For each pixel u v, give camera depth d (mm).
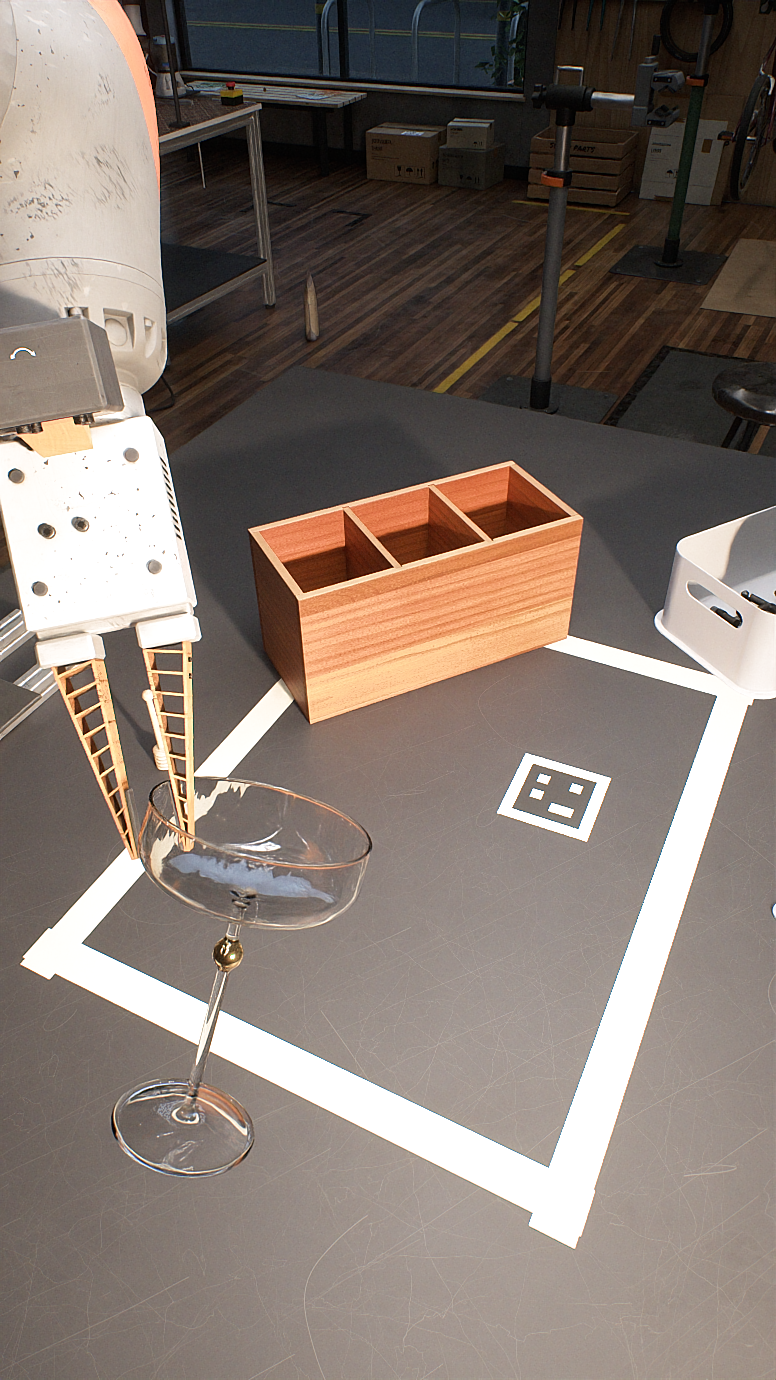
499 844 989
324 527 1158
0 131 376
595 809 1022
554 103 3049
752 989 858
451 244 5336
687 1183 735
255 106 4073
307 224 5689
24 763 1094
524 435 1679
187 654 444
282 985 871
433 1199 730
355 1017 846
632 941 898
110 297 409
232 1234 715
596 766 1070
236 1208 728
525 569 1135
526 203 5920
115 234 412
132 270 418
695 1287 681
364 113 6567
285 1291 685
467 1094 791
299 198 6125
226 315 4585
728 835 991
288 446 1668
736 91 5496
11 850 998
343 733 1120
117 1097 796
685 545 1212
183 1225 720
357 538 1140
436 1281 688
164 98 4109
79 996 868
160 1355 658
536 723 1125
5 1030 844
